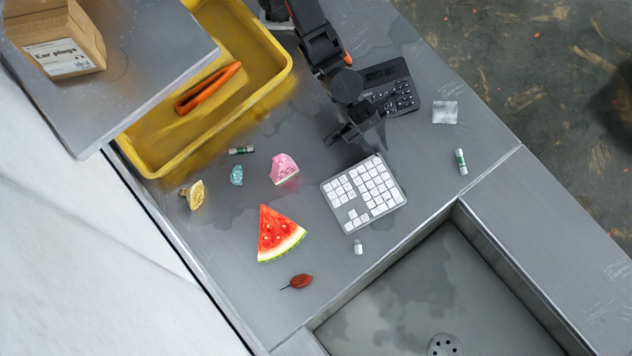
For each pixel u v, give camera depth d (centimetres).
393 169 160.2
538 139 249.4
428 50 166.4
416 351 169.7
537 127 250.5
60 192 87.0
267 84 161.2
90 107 114.6
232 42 170.6
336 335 172.1
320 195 160.2
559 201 155.4
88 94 115.2
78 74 115.3
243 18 170.2
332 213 158.9
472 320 170.3
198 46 115.7
